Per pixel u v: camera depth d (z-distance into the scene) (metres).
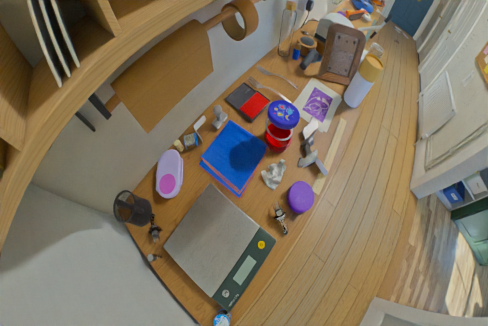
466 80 0.813
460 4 0.838
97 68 0.104
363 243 1.201
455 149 0.831
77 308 0.142
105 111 0.225
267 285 1.124
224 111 0.617
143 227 0.463
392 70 2.077
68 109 0.096
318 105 0.625
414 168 1.412
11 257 0.076
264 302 1.074
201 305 0.385
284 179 0.519
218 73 0.569
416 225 1.204
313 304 1.049
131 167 0.458
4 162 0.064
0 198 0.052
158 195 0.502
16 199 0.068
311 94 0.646
